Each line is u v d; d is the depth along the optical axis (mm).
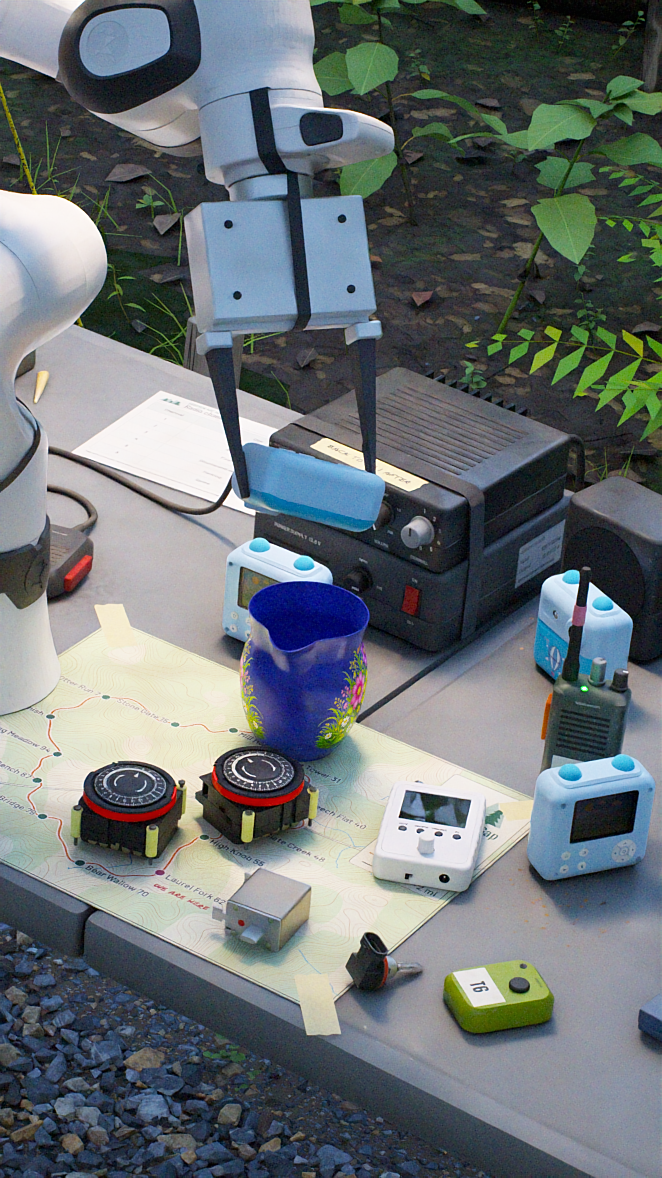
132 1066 3313
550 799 2340
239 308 2179
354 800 2453
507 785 2490
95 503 2830
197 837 2395
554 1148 2119
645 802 2369
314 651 2422
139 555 2756
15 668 2515
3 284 2347
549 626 2607
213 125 2197
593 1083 2181
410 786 2436
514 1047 2208
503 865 2396
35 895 2324
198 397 3023
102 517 2809
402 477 2625
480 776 2496
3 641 2500
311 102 2200
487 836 2425
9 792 2428
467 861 2356
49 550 2512
